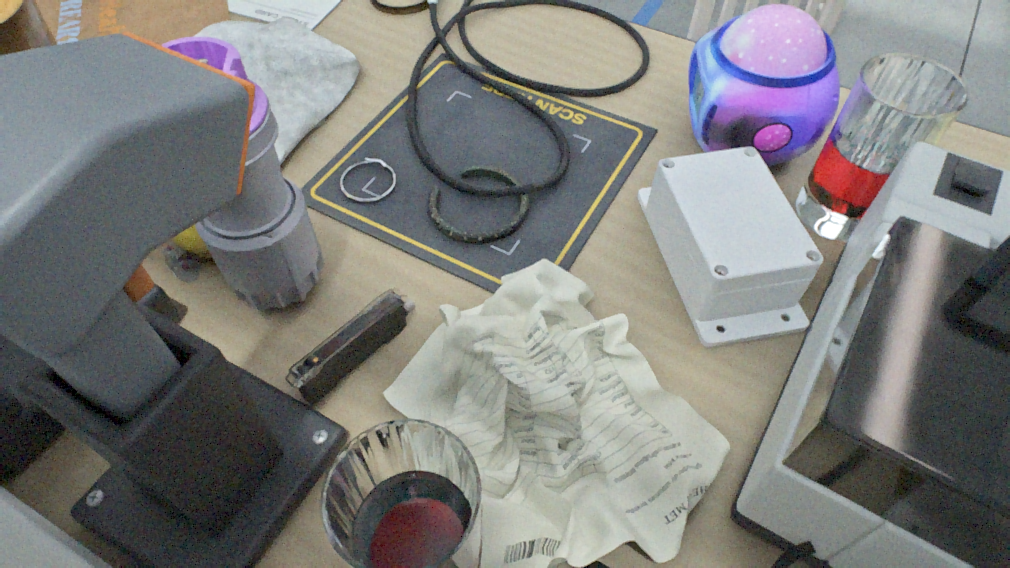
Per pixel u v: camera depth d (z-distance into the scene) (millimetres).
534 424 358
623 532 307
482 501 298
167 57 223
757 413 379
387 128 519
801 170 497
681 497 333
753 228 398
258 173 335
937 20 2129
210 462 290
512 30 602
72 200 179
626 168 494
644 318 417
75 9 611
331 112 533
